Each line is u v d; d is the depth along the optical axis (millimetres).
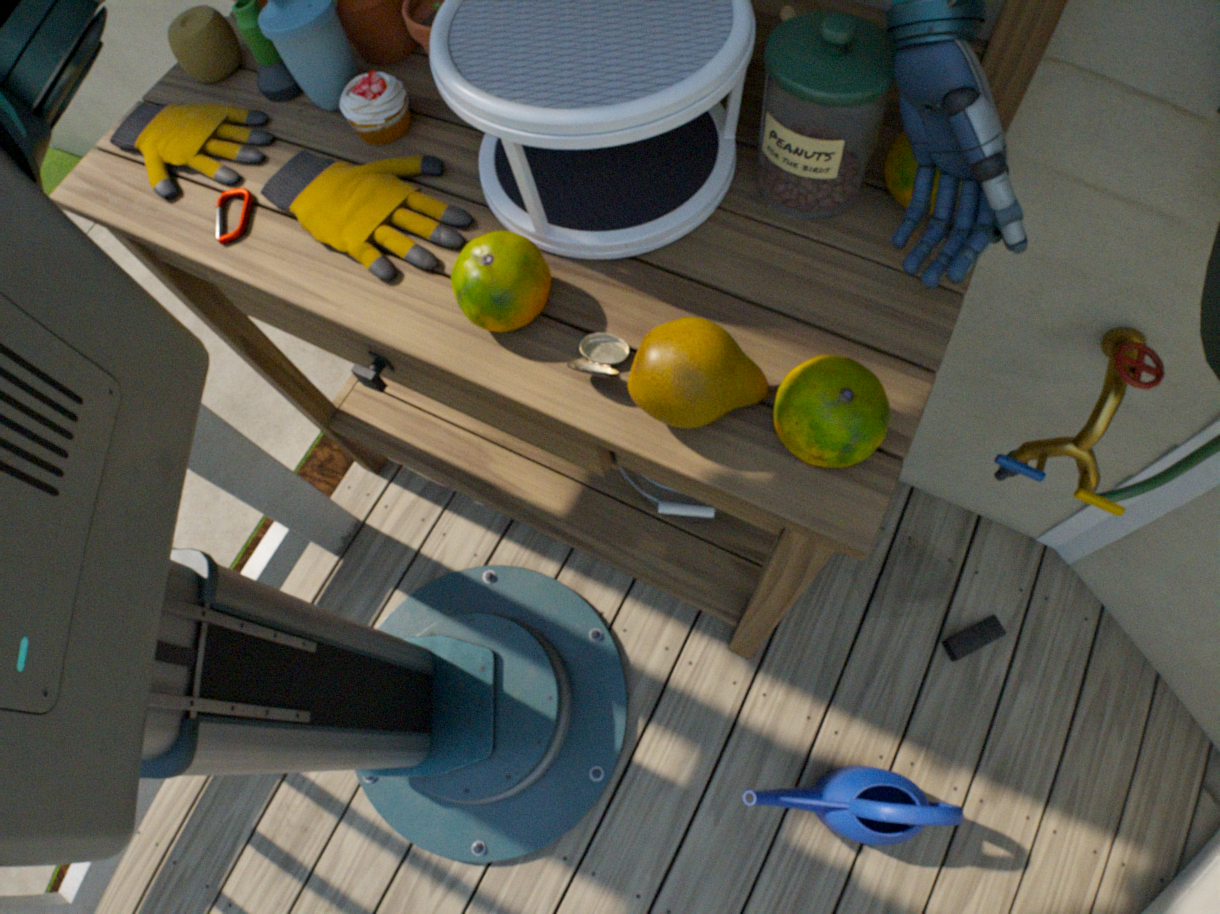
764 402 519
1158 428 879
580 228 566
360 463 1402
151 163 647
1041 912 1059
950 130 446
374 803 1177
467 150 636
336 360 1562
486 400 602
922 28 399
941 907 1077
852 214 579
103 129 1681
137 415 284
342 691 825
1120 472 1009
